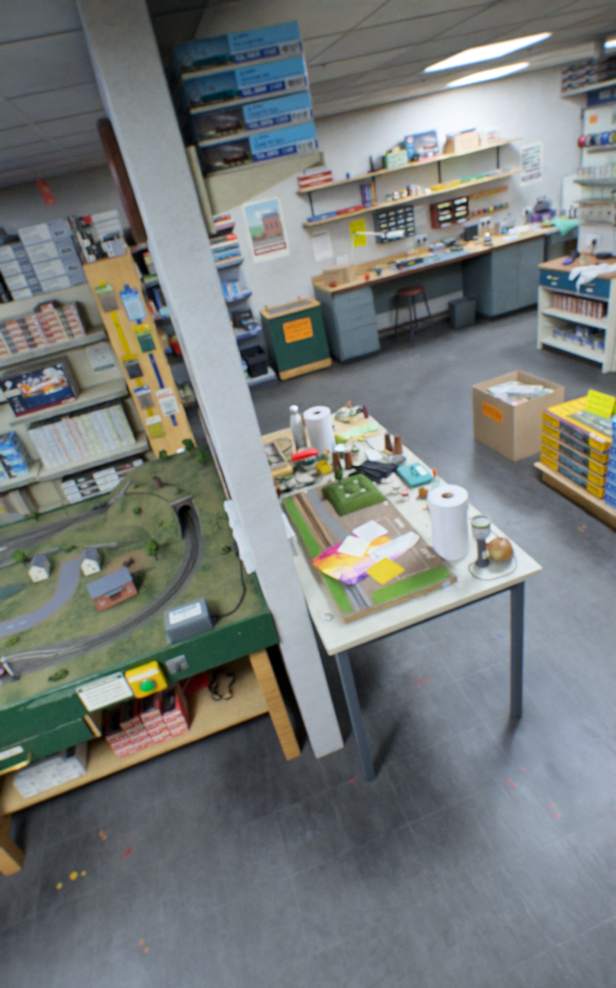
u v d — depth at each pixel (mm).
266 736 2285
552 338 5217
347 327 5815
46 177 4961
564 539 2947
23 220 5107
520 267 6079
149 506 2380
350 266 5710
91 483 3995
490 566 1768
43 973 1722
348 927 1665
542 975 1486
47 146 2946
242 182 1198
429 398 4862
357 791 2013
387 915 1672
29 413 3623
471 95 5735
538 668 2302
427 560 1819
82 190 5134
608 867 1663
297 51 1135
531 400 3507
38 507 4145
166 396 3670
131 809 2130
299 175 5608
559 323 5256
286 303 6034
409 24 1979
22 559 2216
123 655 1701
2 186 4816
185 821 2046
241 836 1959
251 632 1738
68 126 2450
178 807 2098
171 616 1715
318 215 5666
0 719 1609
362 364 5981
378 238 6032
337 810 1969
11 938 1826
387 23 1874
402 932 1628
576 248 6617
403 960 1572
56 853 2041
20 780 2009
